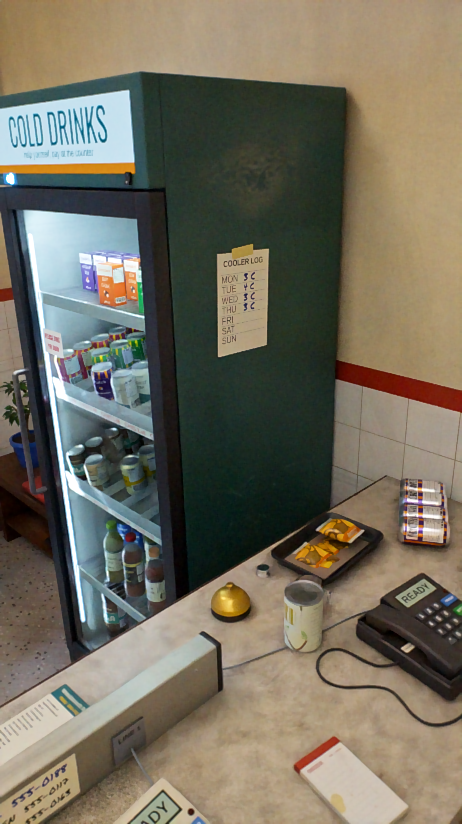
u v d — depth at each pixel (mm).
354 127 1643
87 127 1362
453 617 1230
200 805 935
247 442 1687
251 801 939
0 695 2367
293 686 1140
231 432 1633
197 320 1455
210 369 1524
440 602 1261
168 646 1241
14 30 2638
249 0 1766
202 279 1434
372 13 1525
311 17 1644
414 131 1531
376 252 1698
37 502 2817
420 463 1784
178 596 1652
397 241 1645
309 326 1745
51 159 1497
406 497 1632
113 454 1701
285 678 1158
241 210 1463
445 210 1530
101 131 1331
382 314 1738
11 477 3045
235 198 1441
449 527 1500
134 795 953
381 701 1104
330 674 1164
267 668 1182
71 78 2449
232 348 1555
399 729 1050
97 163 1372
